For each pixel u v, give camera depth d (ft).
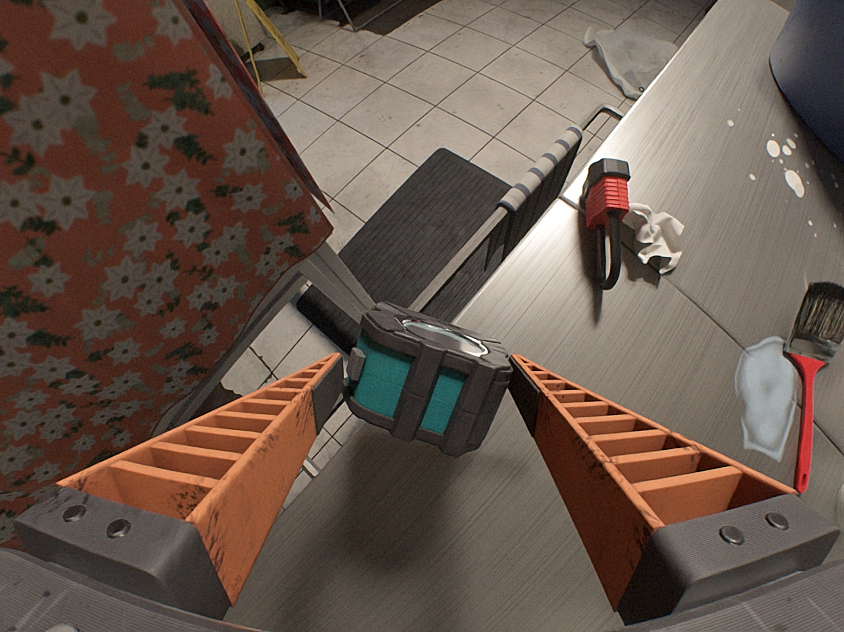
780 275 0.788
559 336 0.826
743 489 0.186
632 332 0.807
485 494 0.755
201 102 0.467
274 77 5.251
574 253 0.873
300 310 4.031
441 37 5.070
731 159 0.899
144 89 0.379
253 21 4.858
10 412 0.479
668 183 0.897
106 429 0.769
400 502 0.770
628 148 0.939
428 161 4.359
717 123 0.939
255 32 5.057
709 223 0.853
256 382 3.884
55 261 0.416
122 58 0.322
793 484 0.644
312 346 3.917
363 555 0.744
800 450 0.653
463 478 0.770
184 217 0.616
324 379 0.426
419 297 1.057
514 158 4.265
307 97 4.977
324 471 0.804
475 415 0.437
